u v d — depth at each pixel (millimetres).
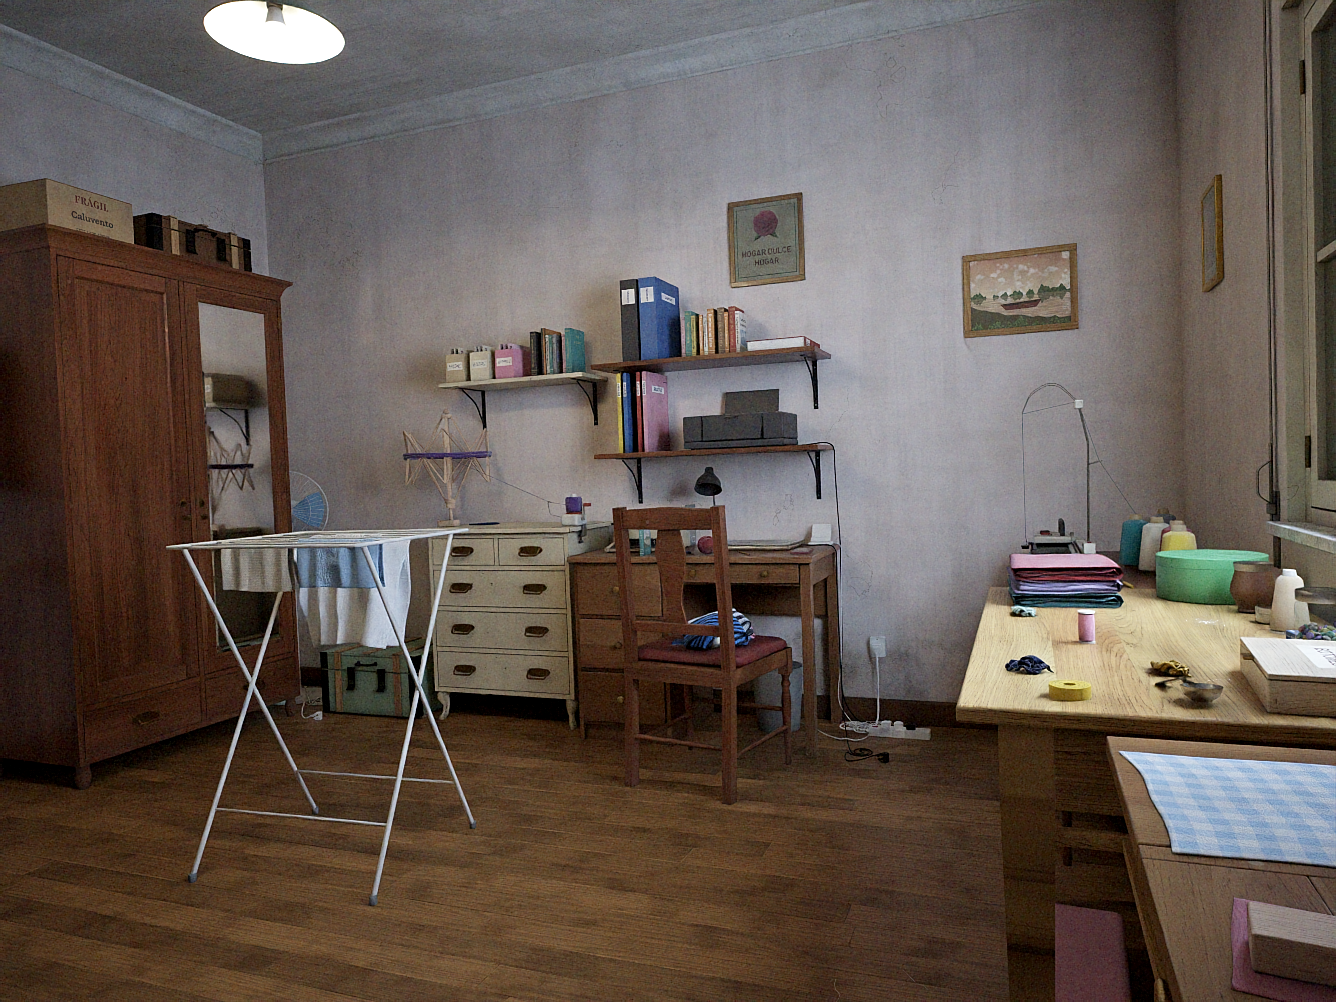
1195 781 869
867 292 3715
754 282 3867
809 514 3842
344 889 2401
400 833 2768
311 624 2744
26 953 2127
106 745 3352
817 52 3746
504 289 4329
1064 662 1393
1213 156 2697
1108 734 1153
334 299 4695
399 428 4583
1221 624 1651
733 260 3896
